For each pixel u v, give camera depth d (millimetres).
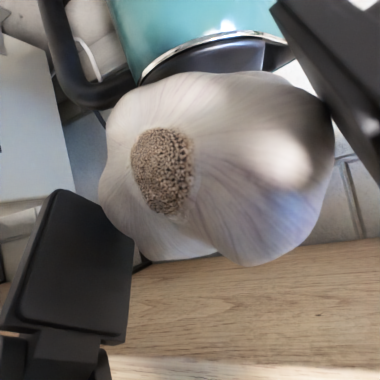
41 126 403
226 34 166
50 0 242
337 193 338
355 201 330
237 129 54
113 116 79
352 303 184
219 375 156
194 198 59
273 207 52
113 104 238
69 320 66
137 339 205
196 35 166
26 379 59
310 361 137
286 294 222
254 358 150
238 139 53
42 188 382
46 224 74
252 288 252
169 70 178
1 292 534
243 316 201
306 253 320
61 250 73
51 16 240
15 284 64
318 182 54
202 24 165
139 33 182
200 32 166
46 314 63
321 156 53
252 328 182
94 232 84
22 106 383
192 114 63
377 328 151
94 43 470
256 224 53
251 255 58
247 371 148
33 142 386
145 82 192
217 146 55
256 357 150
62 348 64
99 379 67
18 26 396
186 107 65
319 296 205
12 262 646
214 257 408
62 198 81
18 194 351
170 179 59
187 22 166
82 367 66
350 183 331
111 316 75
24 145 373
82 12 398
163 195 62
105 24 433
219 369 155
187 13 165
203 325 202
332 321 168
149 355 179
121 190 75
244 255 58
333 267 256
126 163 73
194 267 377
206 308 231
